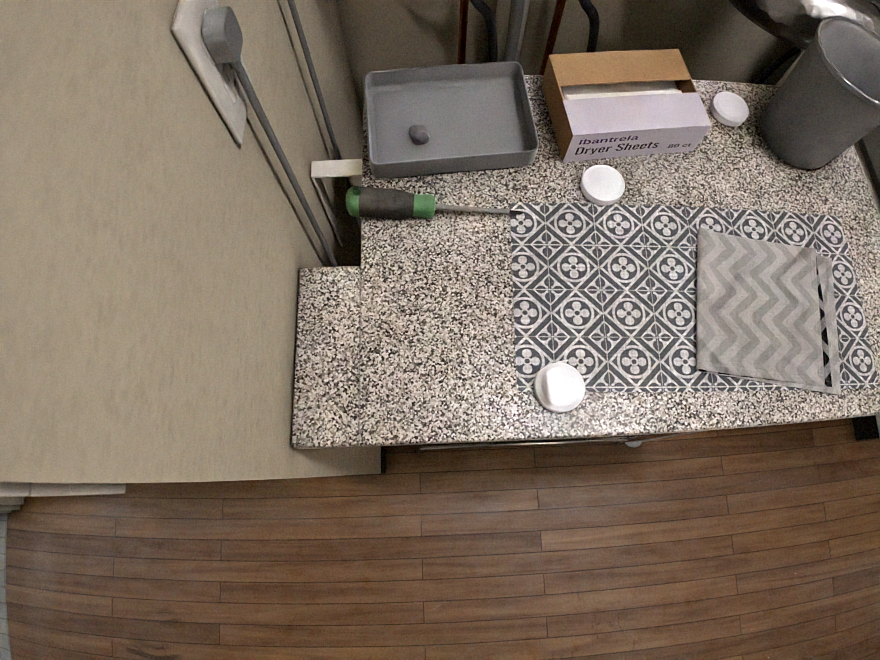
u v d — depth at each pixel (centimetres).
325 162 61.1
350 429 49.0
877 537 130.6
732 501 134.3
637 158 58.7
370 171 57.6
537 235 55.3
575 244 55.0
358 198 52.9
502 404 49.9
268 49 44.6
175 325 27.5
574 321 52.4
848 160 59.7
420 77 59.7
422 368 50.8
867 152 67.3
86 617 122.3
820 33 47.8
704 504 134.0
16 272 15.7
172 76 26.9
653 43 91.5
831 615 124.3
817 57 47.4
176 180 27.8
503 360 51.2
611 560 129.7
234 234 36.6
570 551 130.4
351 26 86.3
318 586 127.0
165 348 26.3
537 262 54.3
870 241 56.2
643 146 57.1
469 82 61.0
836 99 47.5
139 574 126.4
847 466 137.0
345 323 52.1
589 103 54.8
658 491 135.1
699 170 58.4
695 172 58.3
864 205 57.7
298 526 131.4
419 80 60.2
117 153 21.9
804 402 50.2
